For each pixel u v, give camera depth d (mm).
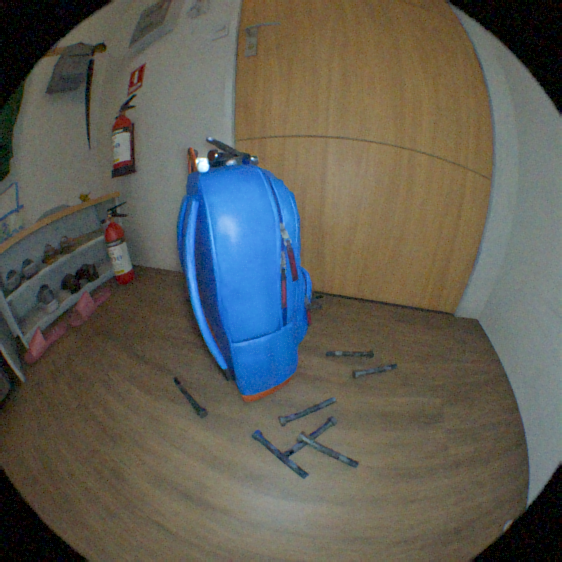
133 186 786
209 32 322
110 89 491
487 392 328
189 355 515
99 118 603
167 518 158
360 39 270
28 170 312
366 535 141
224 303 287
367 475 252
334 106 450
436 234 543
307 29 288
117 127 526
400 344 544
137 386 405
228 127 554
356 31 249
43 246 564
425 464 237
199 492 224
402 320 640
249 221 251
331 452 290
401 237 593
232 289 278
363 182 550
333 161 545
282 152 573
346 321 647
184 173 693
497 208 397
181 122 581
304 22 267
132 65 408
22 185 310
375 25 203
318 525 177
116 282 865
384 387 425
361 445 310
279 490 243
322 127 498
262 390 398
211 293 359
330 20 239
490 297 535
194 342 559
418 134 410
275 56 383
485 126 273
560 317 142
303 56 367
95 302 700
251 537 157
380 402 392
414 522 132
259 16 264
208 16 255
